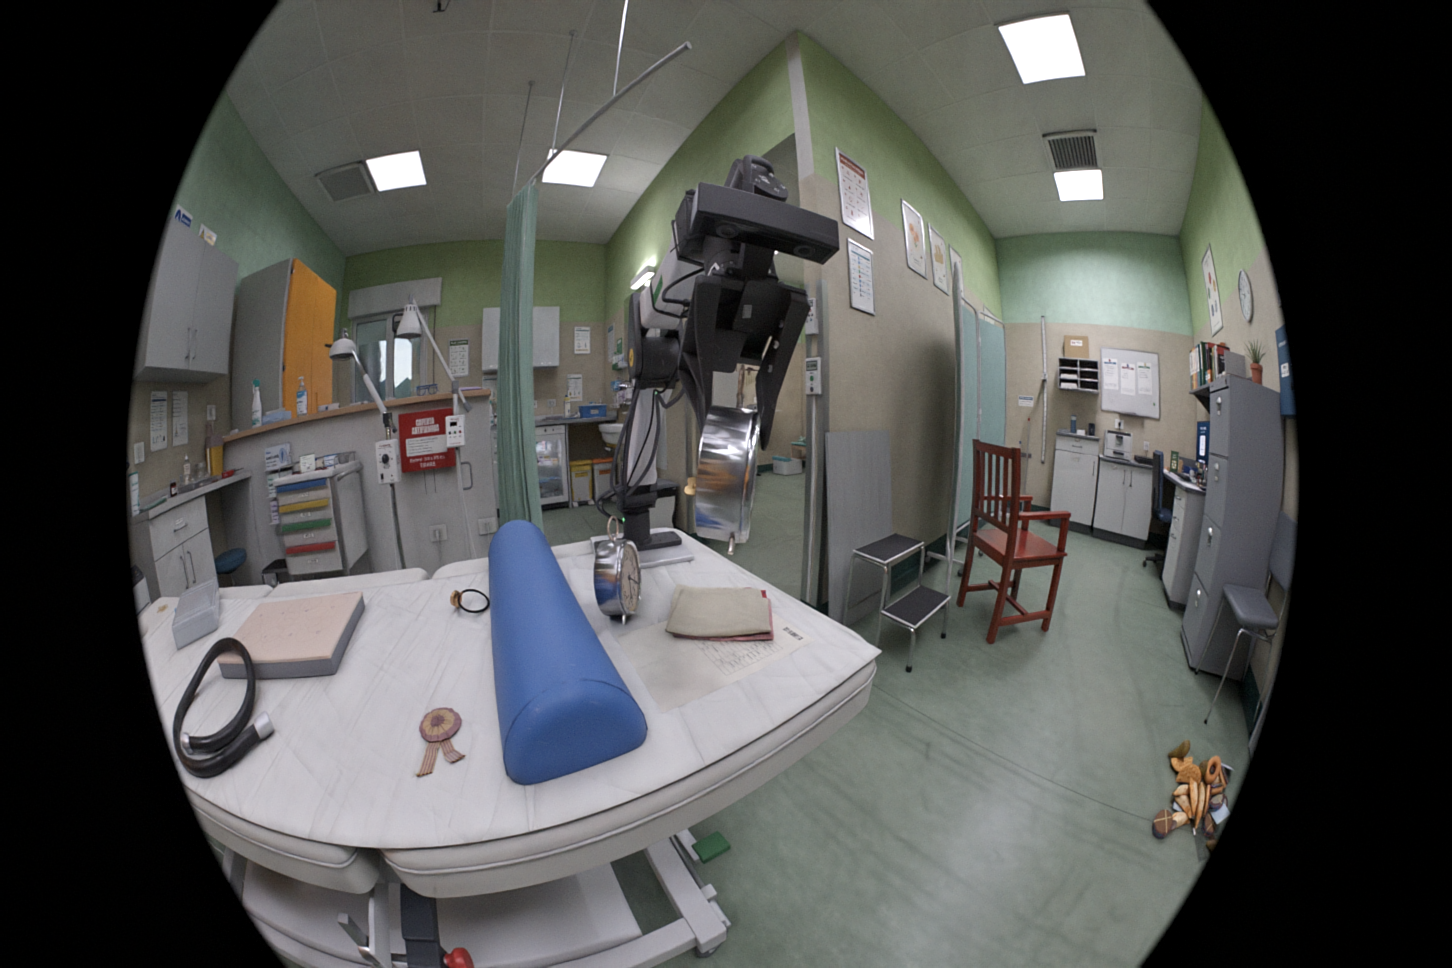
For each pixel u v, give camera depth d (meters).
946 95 1.578
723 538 0.314
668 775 0.285
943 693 1.245
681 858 0.668
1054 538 2.620
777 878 0.683
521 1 0.954
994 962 0.260
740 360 0.377
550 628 0.363
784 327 0.313
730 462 0.283
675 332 0.621
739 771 0.316
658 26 1.392
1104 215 1.750
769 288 0.300
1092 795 0.492
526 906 0.416
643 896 0.635
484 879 0.182
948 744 0.992
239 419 0.897
